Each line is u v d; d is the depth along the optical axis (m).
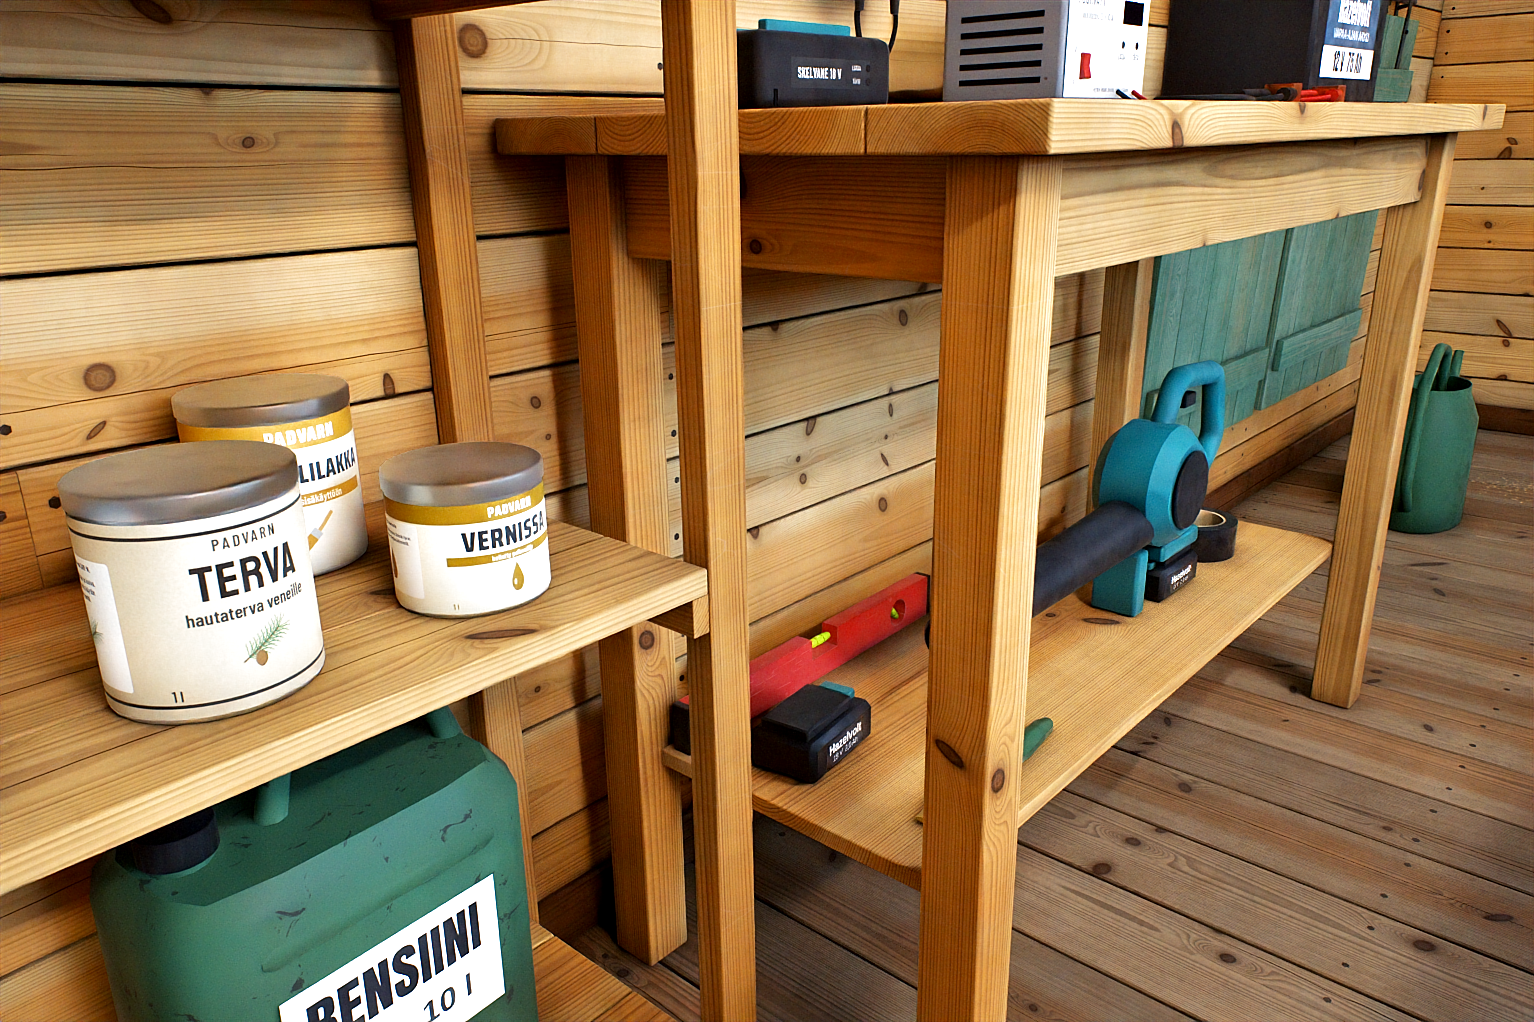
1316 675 1.721
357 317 0.914
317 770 0.839
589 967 1.027
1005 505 0.767
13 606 0.750
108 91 0.753
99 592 0.574
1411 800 1.476
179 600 0.571
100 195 0.761
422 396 0.974
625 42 1.059
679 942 1.224
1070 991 1.157
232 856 0.741
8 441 0.750
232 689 0.594
